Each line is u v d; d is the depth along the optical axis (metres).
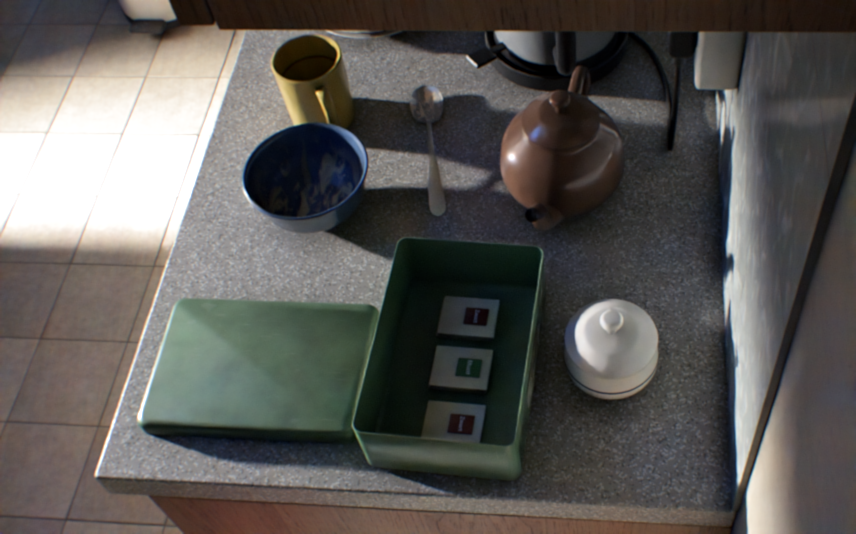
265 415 0.964
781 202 0.677
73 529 1.920
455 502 0.936
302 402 0.969
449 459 0.903
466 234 1.095
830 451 0.531
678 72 0.991
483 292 1.045
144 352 1.037
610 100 1.192
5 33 2.753
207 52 2.653
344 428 0.951
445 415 0.960
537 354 0.989
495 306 1.016
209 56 2.644
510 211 1.108
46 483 1.978
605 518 0.938
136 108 2.553
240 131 1.206
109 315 2.196
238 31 2.692
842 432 0.505
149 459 0.968
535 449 0.946
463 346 1.010
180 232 1.124
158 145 2.475
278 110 1.221
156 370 1.001
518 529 0.981
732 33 0.896
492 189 1.128
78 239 2.323
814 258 0.579
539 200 1.033
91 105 2.570
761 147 0.782
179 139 2.481
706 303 1.024
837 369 0.521
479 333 1.000
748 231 0.845
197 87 2.581
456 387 0.969
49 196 2.405
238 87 1.249
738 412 0.873
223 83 2.582
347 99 1.165
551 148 1.000
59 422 2.054
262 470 0.953
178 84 2.592
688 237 1.072
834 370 0.528
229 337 1.017
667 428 0.948
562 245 1.077
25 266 2.289
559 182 1.012
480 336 0.998
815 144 0.564
